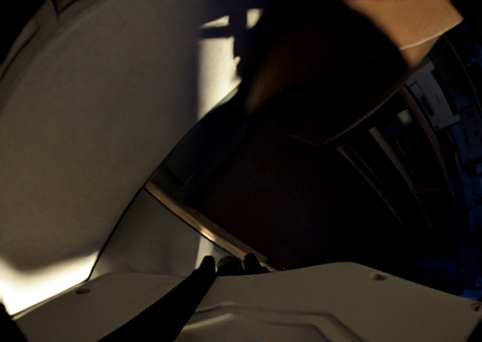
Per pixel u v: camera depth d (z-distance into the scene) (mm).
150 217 190
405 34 55
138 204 189
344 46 104
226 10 92
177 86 133
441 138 612
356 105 183
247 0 94
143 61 77
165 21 63
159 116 142
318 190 1304
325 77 172
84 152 78
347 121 218
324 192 1315
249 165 1210
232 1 85
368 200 1432
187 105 176
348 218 1332
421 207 1015
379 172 1303
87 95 56
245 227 1125
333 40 106
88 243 129
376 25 67
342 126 233
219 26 106
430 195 927
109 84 66
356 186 1417
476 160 453
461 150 607
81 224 106
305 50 133
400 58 92
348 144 1294
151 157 181
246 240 1110
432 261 1211
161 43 77
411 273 1516
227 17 101
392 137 1019
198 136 288
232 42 145
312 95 202
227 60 170
